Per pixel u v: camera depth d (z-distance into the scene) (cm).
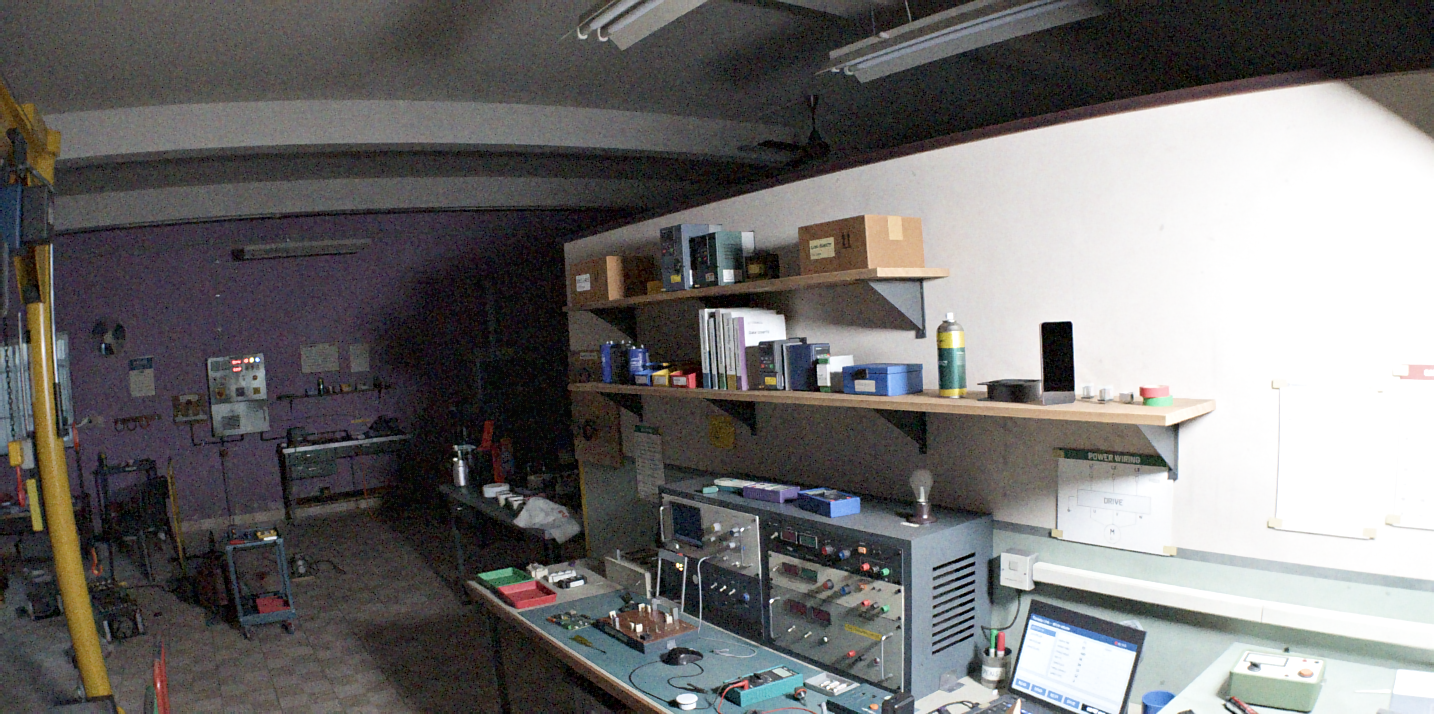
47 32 275.1
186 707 346.8
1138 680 166.6
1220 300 146.0
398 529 756.8
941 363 186.3
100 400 696.9
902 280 207.8
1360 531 123.0
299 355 824.8
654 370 296.0
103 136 401.9
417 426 904.5
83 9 267.4
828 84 571.0
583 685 322.6
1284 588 137.3
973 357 200.7
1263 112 131.7
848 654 200.1
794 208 248.7
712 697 198.1
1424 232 108.0
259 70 406.8
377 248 870.0
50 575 485.1
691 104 610.5
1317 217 126.1
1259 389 140.7
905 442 222.0
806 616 213.2
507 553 659.2
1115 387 168.8
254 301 793.3
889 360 224.0
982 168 191.5
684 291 253.6
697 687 201.6
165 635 447.8
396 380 889.1
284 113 471.3
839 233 202.3
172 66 366.4
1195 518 154.4
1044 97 602.3
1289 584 136.4
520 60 469.4
